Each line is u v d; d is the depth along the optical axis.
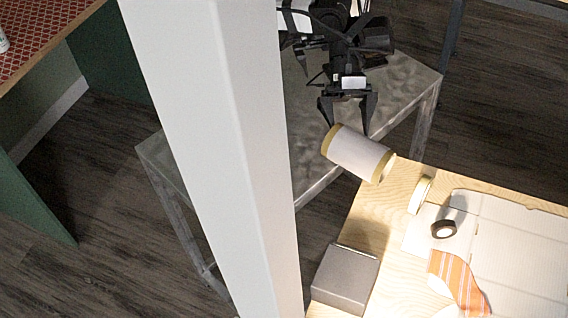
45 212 1.776
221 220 0.363
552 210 1.155
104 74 2.503
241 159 0.285
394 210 1.152
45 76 2.334
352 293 0.939
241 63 0.241
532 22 3.140
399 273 1.048
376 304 1.002
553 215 1.142
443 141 2.436
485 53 2.902
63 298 1.863
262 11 0.246
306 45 1.016
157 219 2.120
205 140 0.283
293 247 0.467
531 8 1.950
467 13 3.176
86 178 2.257
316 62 1.454
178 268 1.971
